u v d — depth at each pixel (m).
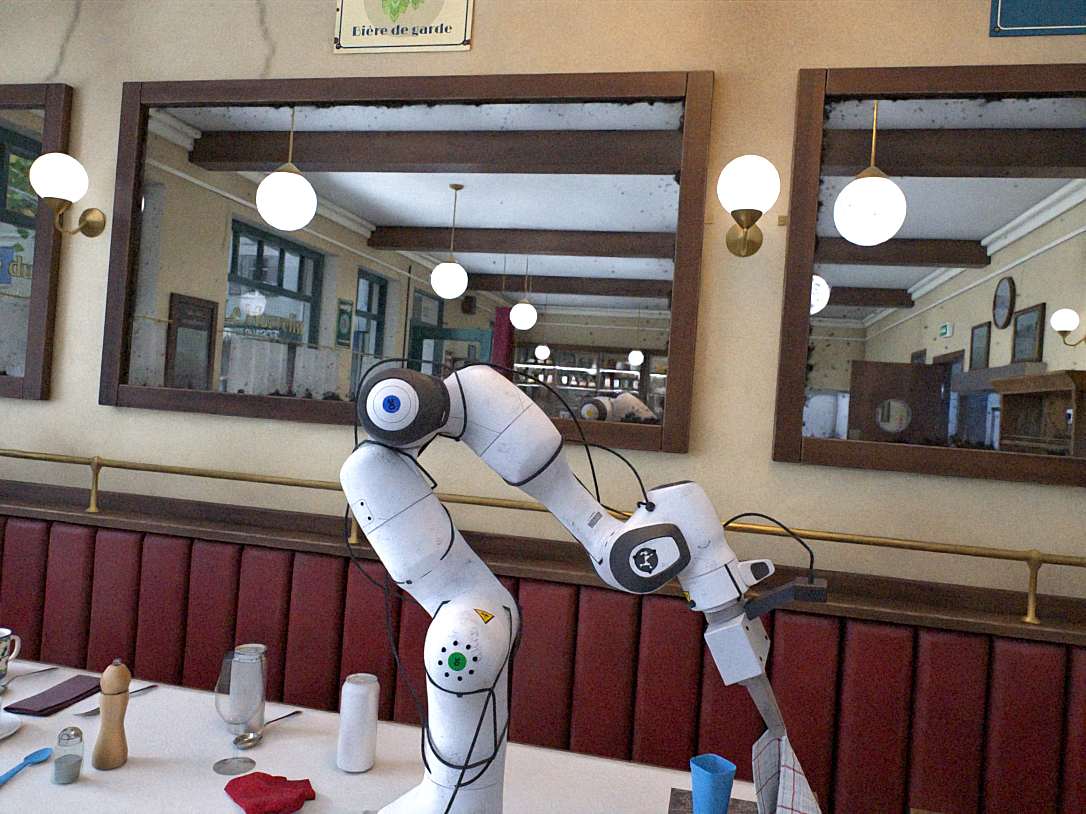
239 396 2.213
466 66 2.136
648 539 1.073
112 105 2.372
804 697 1.790
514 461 1.082
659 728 1.861
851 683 1.771
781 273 1.947
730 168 1.806
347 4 2.210
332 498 2.188
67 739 1.284
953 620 1.726
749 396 1.956
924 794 1.735
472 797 1.052
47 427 2.393
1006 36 1.852
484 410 1.081
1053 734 1.685
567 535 2.045
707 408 1.977
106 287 2.361
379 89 2.146
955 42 1.876
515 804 1.326
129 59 2.364
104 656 2.187
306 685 2.050
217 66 2.299
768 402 1.946
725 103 1.987
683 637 1.852
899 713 1.747
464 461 2.109
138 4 2.362
